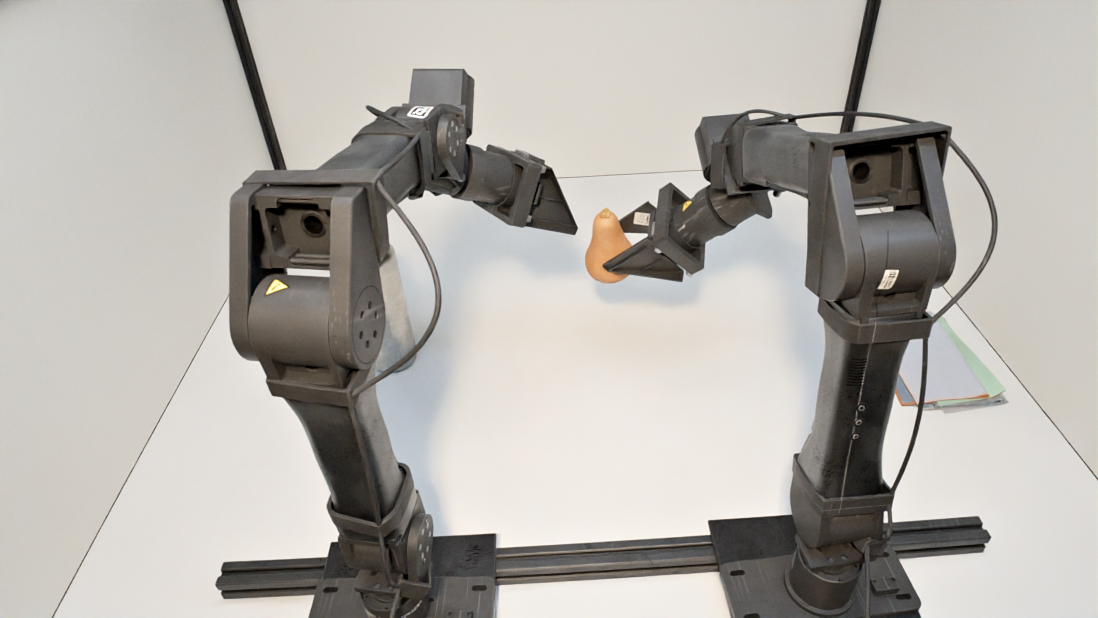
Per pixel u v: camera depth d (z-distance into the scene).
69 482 0.794
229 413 0.994
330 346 0.452
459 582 0.719
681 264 0.842
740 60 1.389
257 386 1.037
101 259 0.879
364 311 0.468
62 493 0.782
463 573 0.738
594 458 0.902
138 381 0.944
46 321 0.774
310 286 0.461
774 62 1.393
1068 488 0.829
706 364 1.034
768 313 1.124
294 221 0.481
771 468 0.876
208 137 1.185
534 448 0.919
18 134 0.744
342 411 0.496
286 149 1.465
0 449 0.696
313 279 0.469
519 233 1.353
